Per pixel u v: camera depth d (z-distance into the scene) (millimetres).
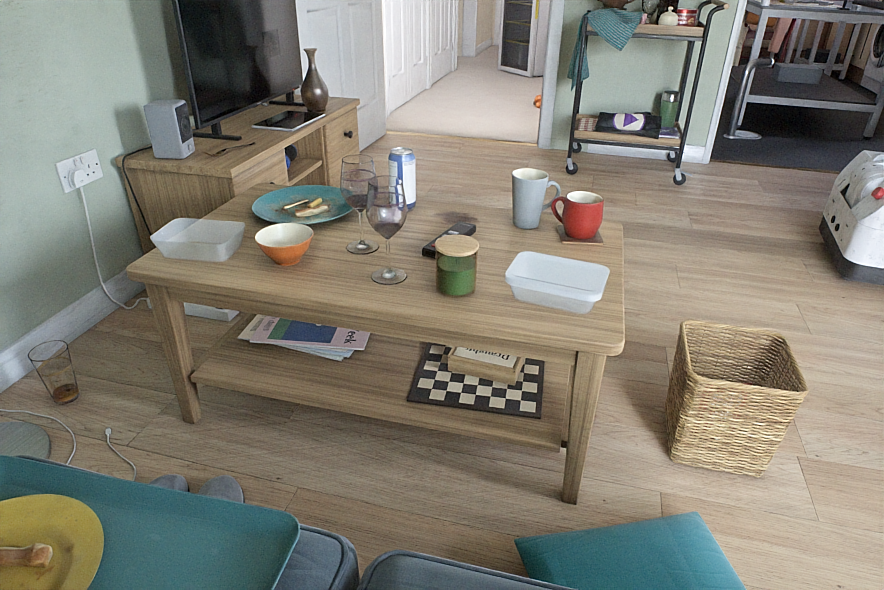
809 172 3173
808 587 1058
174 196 1779
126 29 1746
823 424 1438
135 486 652
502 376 1310
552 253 1275
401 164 1392
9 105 1422
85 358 1627
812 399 1520
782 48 5353
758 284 2059
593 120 3179
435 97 4636
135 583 574
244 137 1959
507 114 4180
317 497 1227
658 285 2042
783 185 2976
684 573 960
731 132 3743
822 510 1209
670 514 1200
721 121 4133
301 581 593
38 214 1548
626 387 1556
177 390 1361
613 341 988
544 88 3297
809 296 1991
